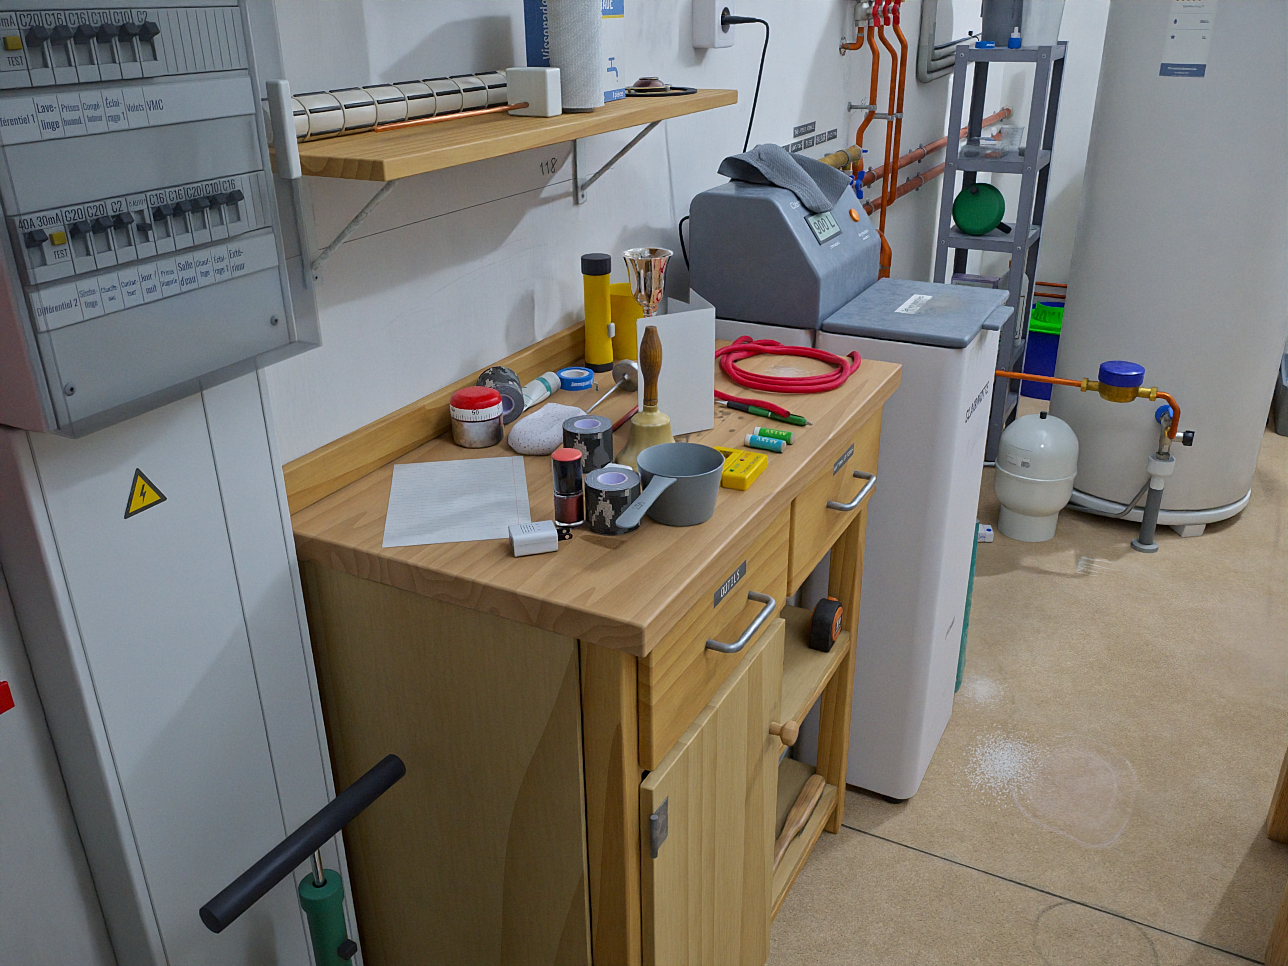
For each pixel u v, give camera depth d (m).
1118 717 2.194
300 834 1.026
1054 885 1.787
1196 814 1.935
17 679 0.915
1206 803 1.961
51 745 0.956
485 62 1.315
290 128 0.866
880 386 1.487
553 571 1.022
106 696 0.919
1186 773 2.036
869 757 1.943
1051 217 4.083
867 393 1.459
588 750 1.039
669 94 1.413
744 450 1.284
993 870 1.819
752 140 2.069
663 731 1.050
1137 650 2.414
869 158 2.739
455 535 1.091
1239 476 2.873
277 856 1.001
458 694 1.086
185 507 0.957
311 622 1.167
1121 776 2.031
